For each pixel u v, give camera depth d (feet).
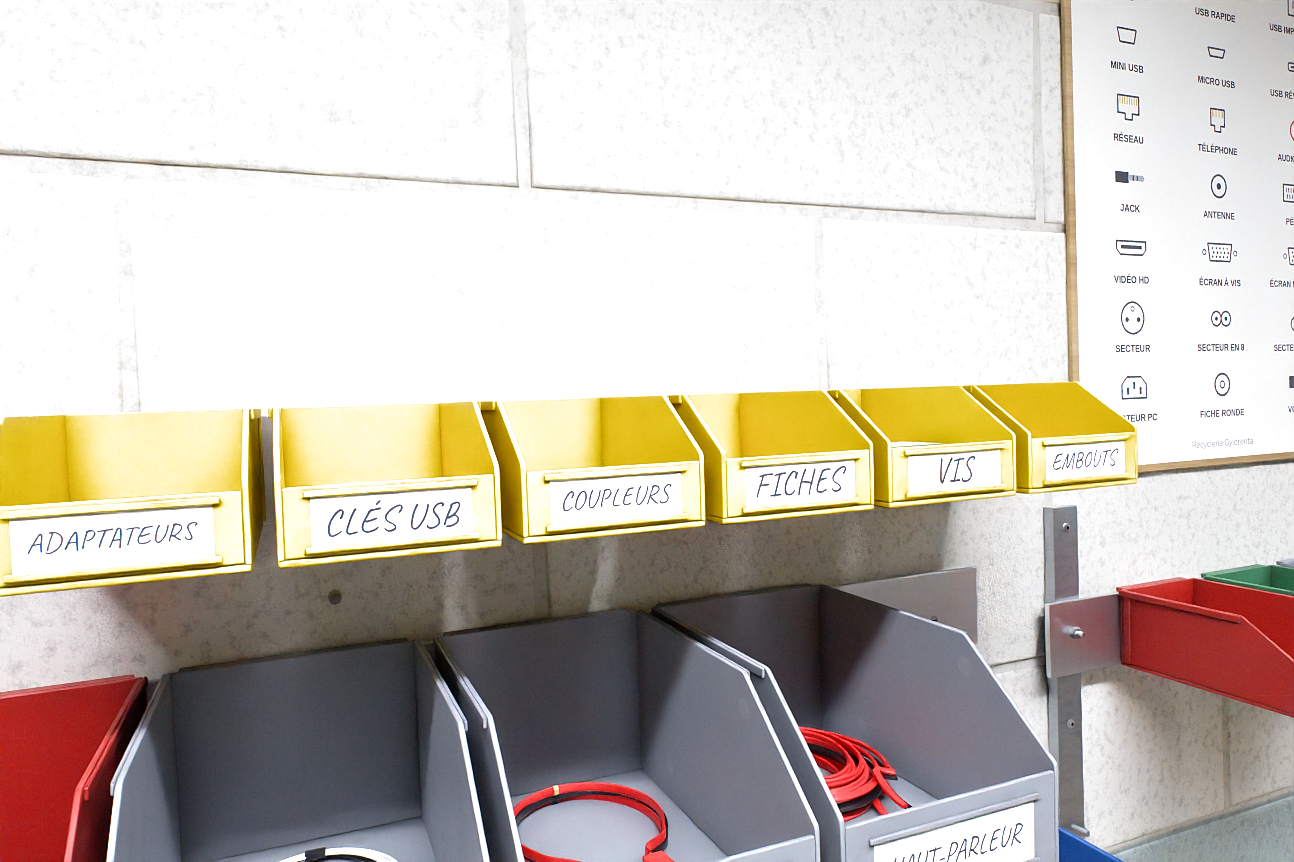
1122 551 2.829
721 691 1.680
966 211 2.560
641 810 1.882
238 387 1.799
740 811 1.629
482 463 1.493
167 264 1.746
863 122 2.409
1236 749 3.072
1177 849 2.957
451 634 1.923
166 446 1.691
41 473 1.455
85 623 1.700
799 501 1.639
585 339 2.097
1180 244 2.889
